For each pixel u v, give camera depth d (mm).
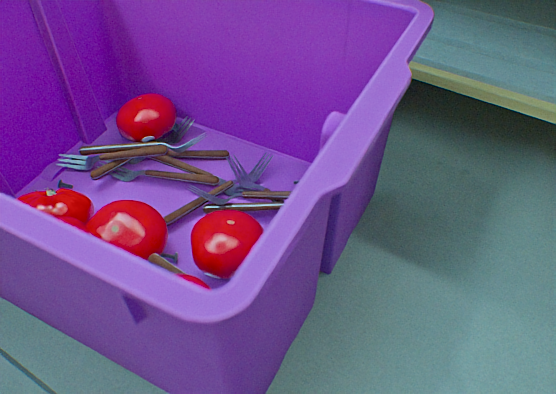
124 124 790
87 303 467
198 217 732
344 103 699
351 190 584
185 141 850
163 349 450
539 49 745
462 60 747
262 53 712
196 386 482
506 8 833
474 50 761
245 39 711
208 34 738
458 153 831
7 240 453
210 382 449
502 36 772
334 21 628
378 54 627
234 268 608
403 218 735
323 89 701
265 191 713
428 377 572
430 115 901
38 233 350
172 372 489
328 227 594
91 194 767
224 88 791
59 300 511
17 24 679
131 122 782
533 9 830
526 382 566
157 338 435
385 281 661
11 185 752
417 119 894
